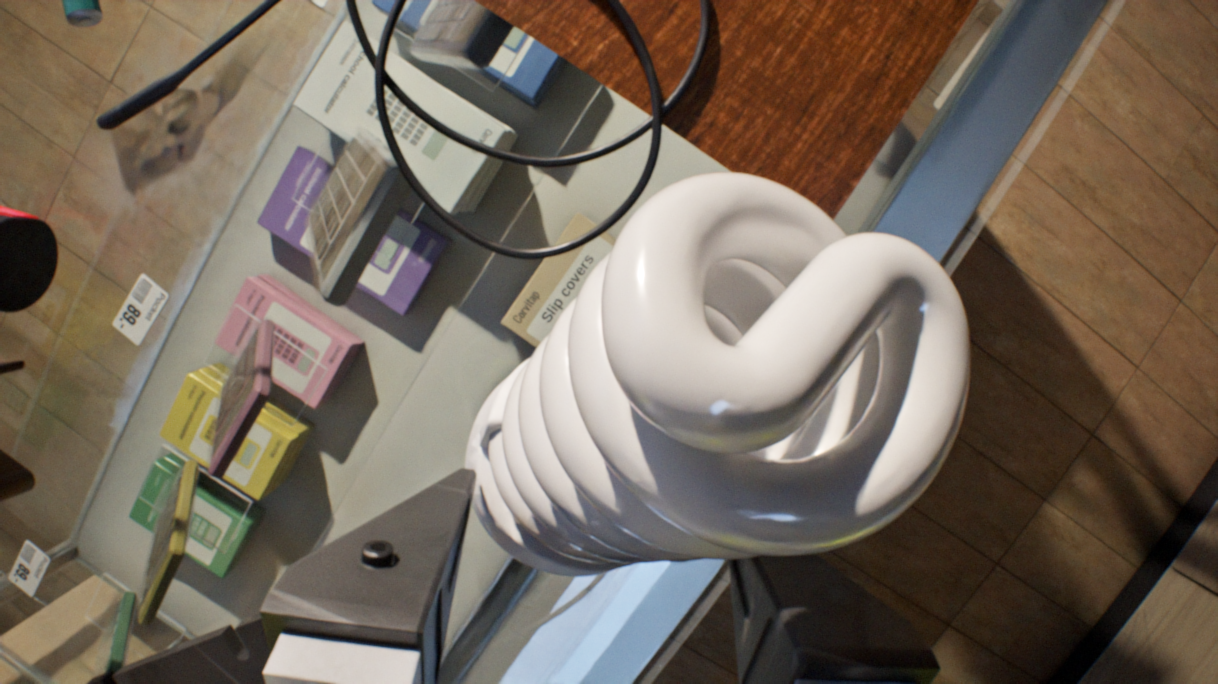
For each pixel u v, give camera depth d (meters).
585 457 0.097
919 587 1.311
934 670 0.107
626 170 0.639
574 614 1.313
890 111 0.256
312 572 0.108
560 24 0.251
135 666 0.285
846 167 0.260
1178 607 1.121
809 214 0.095
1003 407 1.254
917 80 0.254
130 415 0.674
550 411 0.102
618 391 0.083
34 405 1.244
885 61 0.253
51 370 1.233
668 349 0.070
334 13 1.136
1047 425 1.260
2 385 1.237
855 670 0.106
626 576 0.297
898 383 0.087
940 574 1.307
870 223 0.279
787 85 0.255
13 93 1.147
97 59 1.141
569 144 0.635
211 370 0.644
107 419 1.249
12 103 1.150
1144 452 1.271
